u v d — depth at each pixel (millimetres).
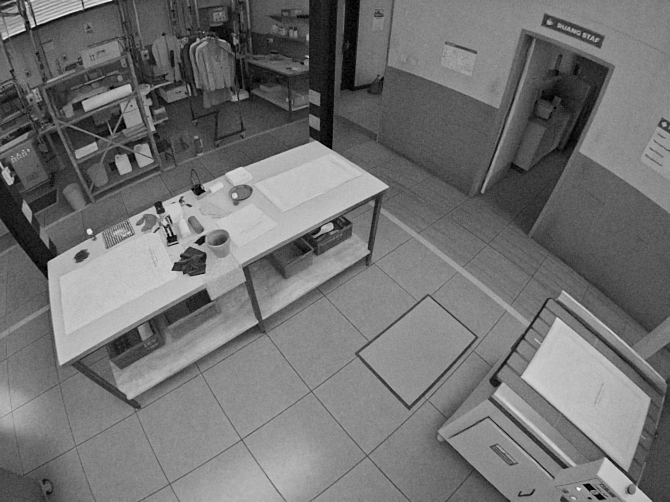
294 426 1949
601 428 1067
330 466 1771
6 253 2879
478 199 3736
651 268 2164
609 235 2462
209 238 1732
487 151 3254
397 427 1952
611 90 1880
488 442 1382
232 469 1720
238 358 2276
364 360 2299
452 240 3211
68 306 1471
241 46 5343
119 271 1669
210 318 2257
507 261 3026
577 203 2639
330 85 3181
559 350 1380
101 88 3893
